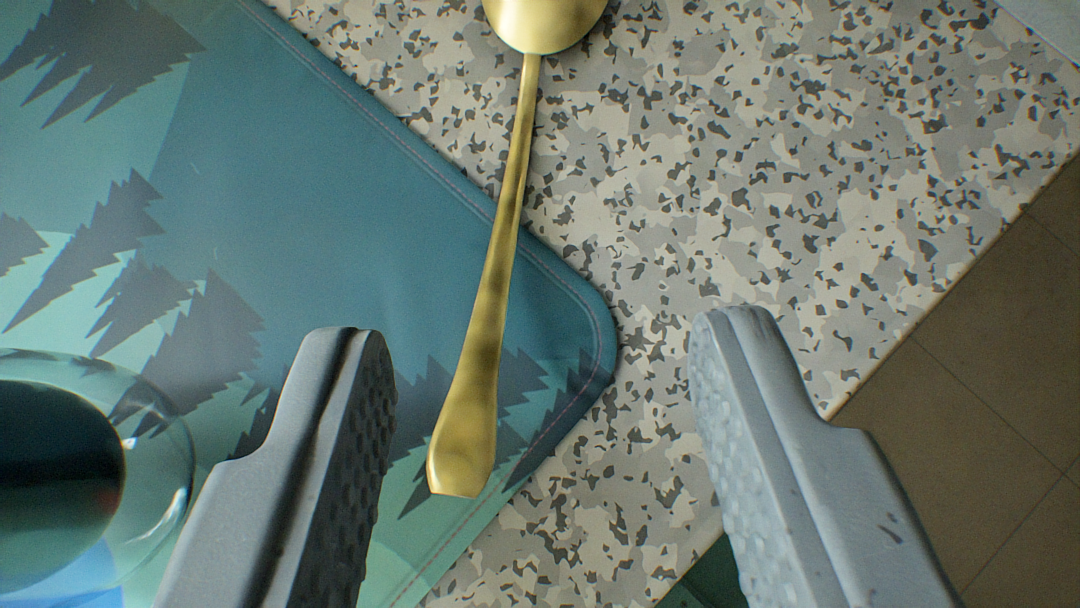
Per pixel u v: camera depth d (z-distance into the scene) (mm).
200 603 61
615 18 241
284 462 73
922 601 58
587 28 230
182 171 229
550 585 200
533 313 216
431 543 202
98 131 233
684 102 233
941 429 1082
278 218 225
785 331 215
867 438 73
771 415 76
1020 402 1089
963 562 1039
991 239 221
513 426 209
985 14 238
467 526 202
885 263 219
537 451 207
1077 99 230
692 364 101
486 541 204
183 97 235
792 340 215
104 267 222
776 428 75
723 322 91
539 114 233
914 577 59
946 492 1061
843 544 62
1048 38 235
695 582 916
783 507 66
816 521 65
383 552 201
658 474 207
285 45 239
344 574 74
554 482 207
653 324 217
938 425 1084
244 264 222
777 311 217
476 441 178
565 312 216
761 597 71
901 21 238
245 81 236
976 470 1068
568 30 226
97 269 222
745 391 80
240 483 71
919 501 1059
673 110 233
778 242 222
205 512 69
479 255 221
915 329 1118
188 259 222
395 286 219
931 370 1103
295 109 233
